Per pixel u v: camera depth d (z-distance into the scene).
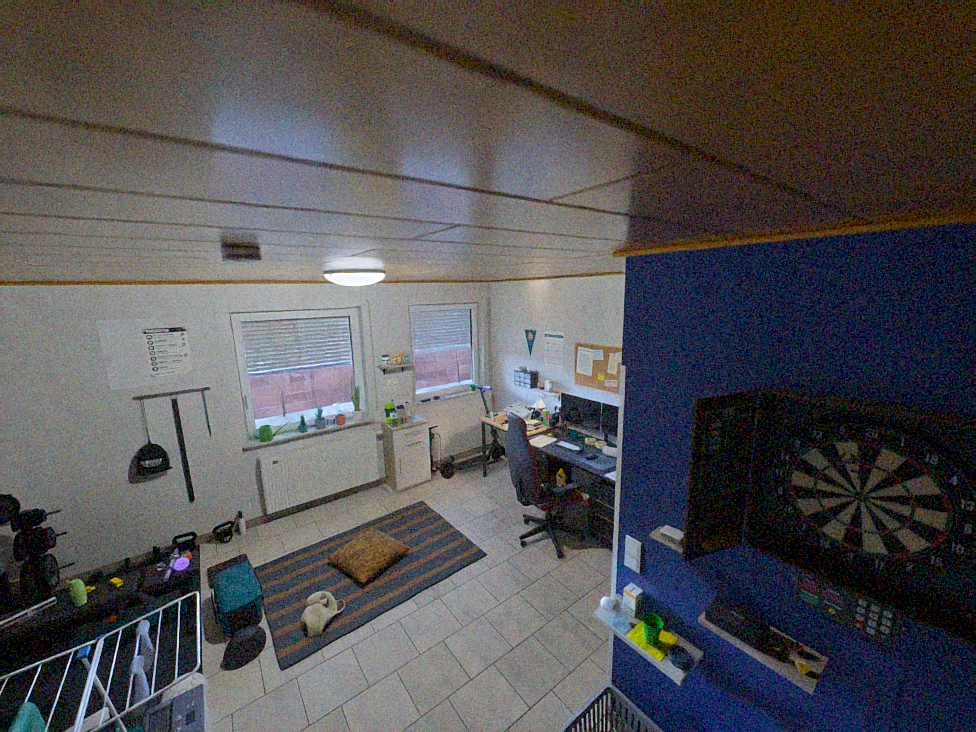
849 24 0.239
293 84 0.291
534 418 4.651
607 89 0.309
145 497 3.442
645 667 1.877
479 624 2.753
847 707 1.252
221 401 3.688
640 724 1.948
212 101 0.312
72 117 0.333
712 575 1.552
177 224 0.820
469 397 5.464
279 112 0.334
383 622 2.790
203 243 1.102
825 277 1.157
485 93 0.311
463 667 2.440
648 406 1.681
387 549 3.360
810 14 0.229
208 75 0.276
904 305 1.035
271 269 2.180
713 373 1.448
